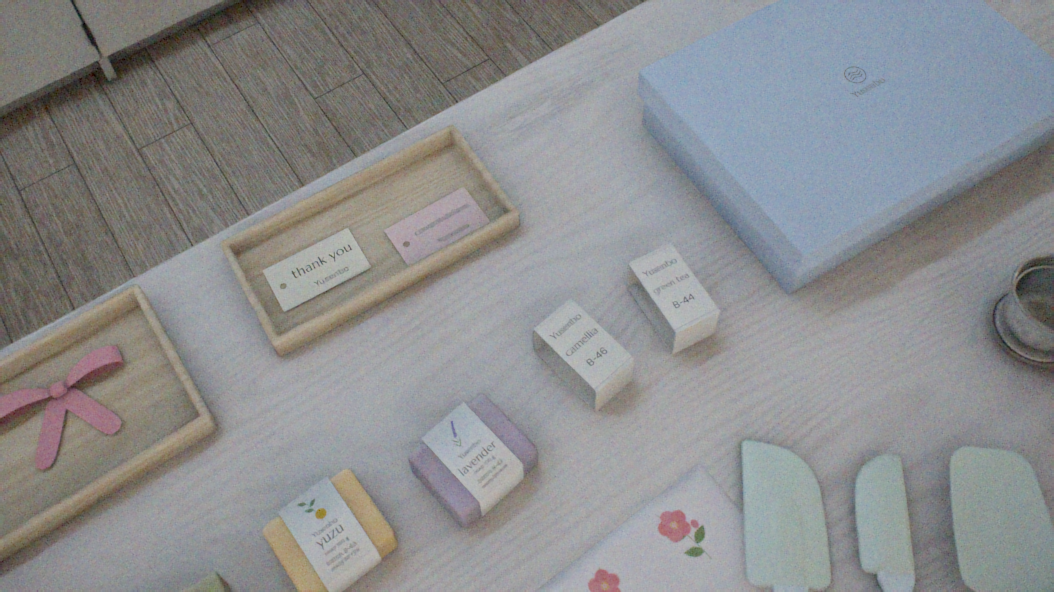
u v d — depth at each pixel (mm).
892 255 764
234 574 664
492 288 769
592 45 896
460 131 852
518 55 1978
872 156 737
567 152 834
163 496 696
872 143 743
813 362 721
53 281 1759
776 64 789
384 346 748
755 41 803
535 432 705
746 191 727
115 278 1755
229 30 2060
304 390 732
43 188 1870
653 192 808
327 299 767
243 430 719
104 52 1925
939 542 649
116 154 1903
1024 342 698
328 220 806
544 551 661
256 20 2071
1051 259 697
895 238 772
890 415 696
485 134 849
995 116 750
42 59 1861
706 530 661
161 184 1859
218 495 694
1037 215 775
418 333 752
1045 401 695
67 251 1791
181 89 1982
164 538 680
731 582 643
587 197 809
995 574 621
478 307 761
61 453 712
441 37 2015
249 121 1927
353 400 726
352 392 729
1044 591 613
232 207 1821
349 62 1994
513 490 684
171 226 1807
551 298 761
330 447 708
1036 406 694
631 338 739
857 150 741
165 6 1931
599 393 688
